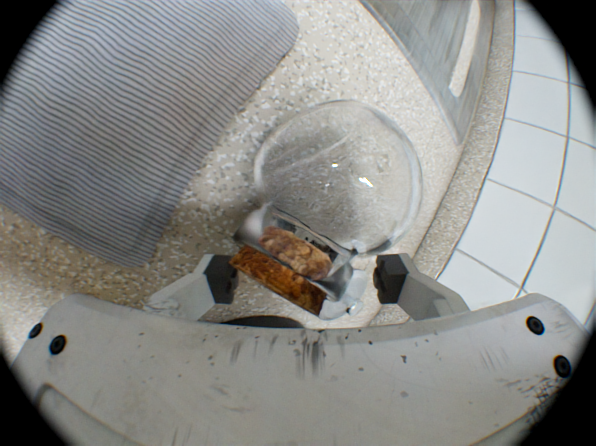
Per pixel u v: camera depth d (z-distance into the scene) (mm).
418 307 79
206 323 56
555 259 135
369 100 149
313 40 112
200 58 87
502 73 206
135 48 69
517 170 193
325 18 107
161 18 68
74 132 70
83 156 77
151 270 121
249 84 105
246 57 97
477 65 208
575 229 117
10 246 62
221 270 91
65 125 65
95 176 84
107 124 78
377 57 137
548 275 138
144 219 105
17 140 50
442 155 230
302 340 51
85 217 87
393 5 119
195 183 116
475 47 193
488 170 230
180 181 108
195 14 75
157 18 67
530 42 155
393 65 146
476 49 195
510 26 177
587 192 106
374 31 126
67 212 80
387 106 160
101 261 102
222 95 101
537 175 169
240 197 133
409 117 177
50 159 66
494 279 194
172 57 81
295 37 103
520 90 187
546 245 148
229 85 100
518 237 181
